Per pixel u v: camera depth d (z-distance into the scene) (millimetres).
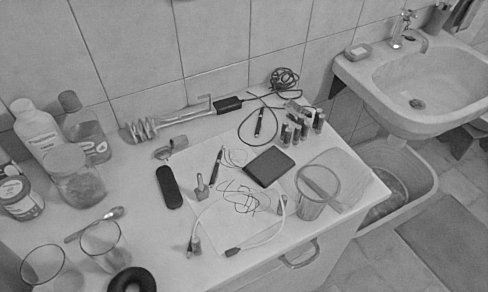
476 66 1140
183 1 732
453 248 1539
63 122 801
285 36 951
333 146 876
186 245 690
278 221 729
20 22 610
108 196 760
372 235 1575
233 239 700
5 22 599
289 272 946
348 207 758
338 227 856
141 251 679
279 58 1003
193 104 966
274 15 880
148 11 710
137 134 851
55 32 651
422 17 1208
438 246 1543
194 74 890
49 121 699
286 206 754
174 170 811
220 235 705
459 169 1845
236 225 721
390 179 1780
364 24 1081
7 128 744
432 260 1499
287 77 1083
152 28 742
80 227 709
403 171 1746
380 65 1084
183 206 748
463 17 1281
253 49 928
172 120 922
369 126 1644
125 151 846
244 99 965
